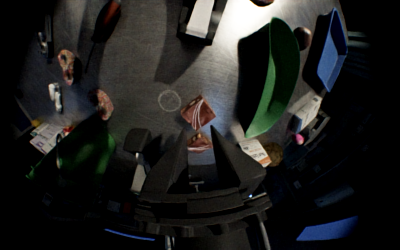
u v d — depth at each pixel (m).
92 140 0.135
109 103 0.138
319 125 0.430
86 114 0.145
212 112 0.169
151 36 0.094
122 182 3.433
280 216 1.433
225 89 0.167
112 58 0.097
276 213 1.643
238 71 0.146
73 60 0.061
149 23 0.080
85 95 0.117
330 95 0.715
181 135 0.094
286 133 0.319
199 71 0.141
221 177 0.078
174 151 0.071
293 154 1.560
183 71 0.138
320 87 0.173
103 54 0.087
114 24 0.064
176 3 0.067
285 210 1.410
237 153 0.061
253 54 0.125
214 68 0.140
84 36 0.052
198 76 0.147
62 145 0.068
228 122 0.221
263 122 0.208
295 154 1.503
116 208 2.552
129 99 0.151
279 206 2.208
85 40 0.057
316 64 0.100
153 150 0.222
